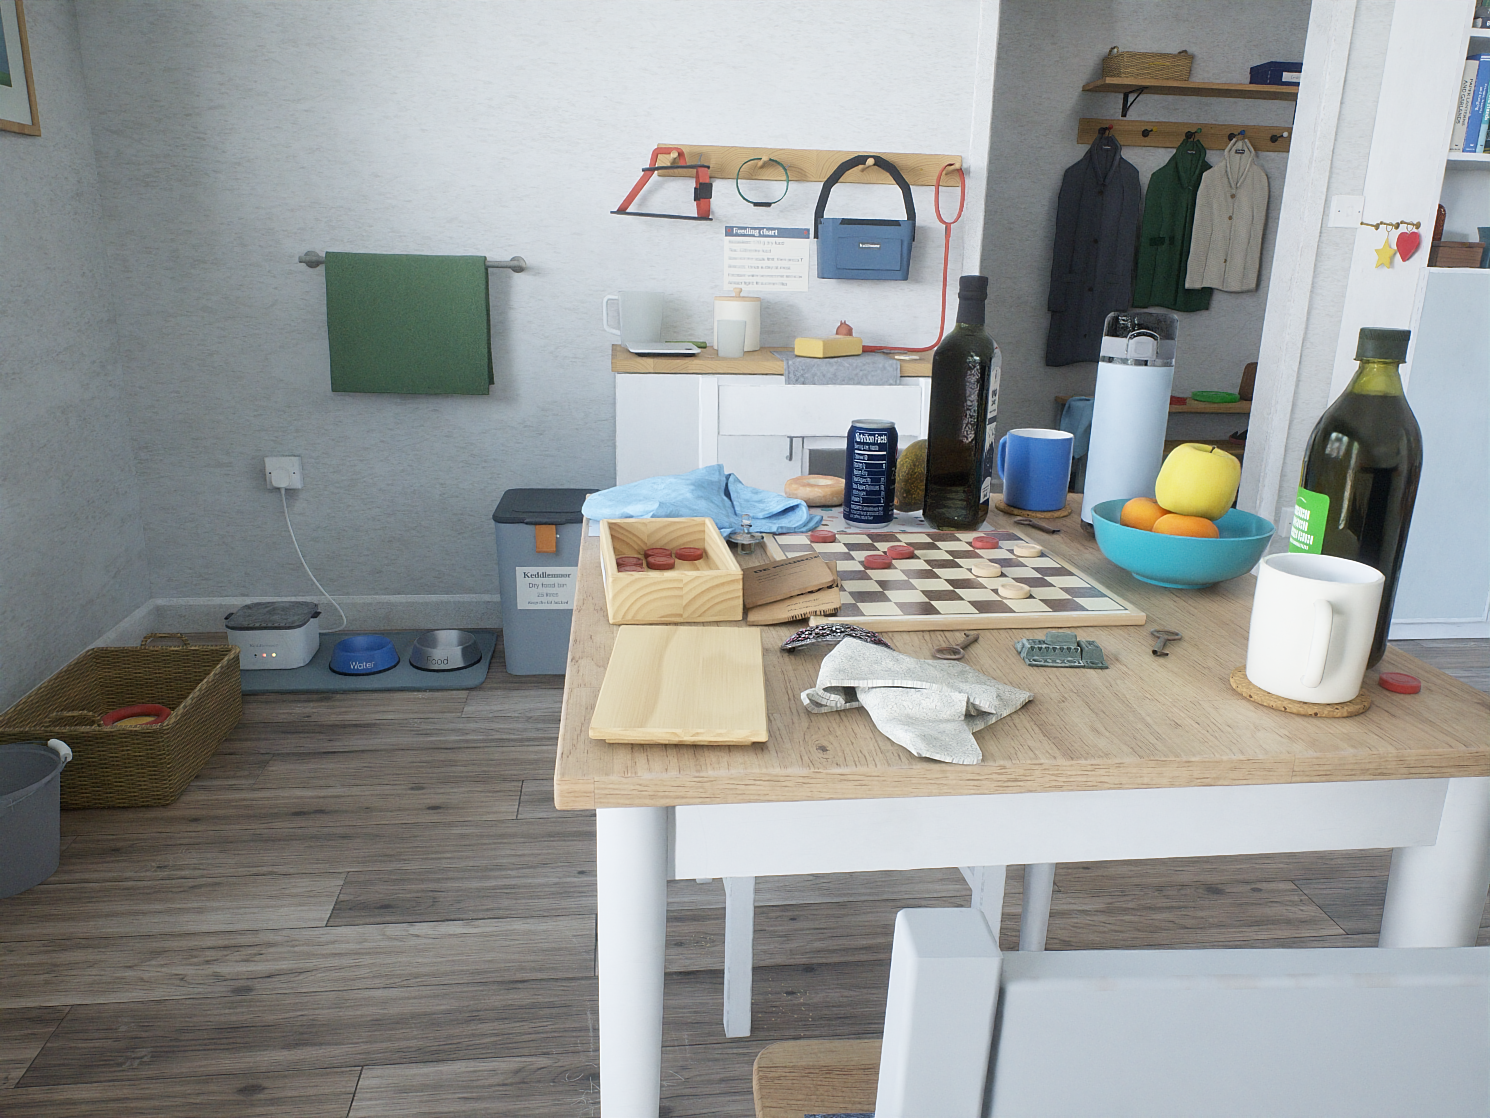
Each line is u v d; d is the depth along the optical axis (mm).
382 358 2785
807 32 2788
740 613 949
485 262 2767
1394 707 802
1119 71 4266
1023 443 1346
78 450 2575
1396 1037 333
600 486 3043
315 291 2814
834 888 1874
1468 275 2864
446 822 2053
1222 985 322
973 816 741
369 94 2705
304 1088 1401
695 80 2787
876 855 740
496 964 1653
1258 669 809
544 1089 1411
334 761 2281
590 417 2987
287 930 1720
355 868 1895
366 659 2724
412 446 2950
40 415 2407
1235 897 1879
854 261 2806
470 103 2738
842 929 1761
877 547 1158
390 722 2473
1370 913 1844
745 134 2837
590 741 711
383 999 1570
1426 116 2833
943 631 938
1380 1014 329
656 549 1114
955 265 2995
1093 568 1141
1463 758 740
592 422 2992
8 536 2276
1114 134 4501
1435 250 2911
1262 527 1100
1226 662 883
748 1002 1499
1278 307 3181
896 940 327
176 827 2010
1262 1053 333
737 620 951
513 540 2651
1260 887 1912
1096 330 4654
